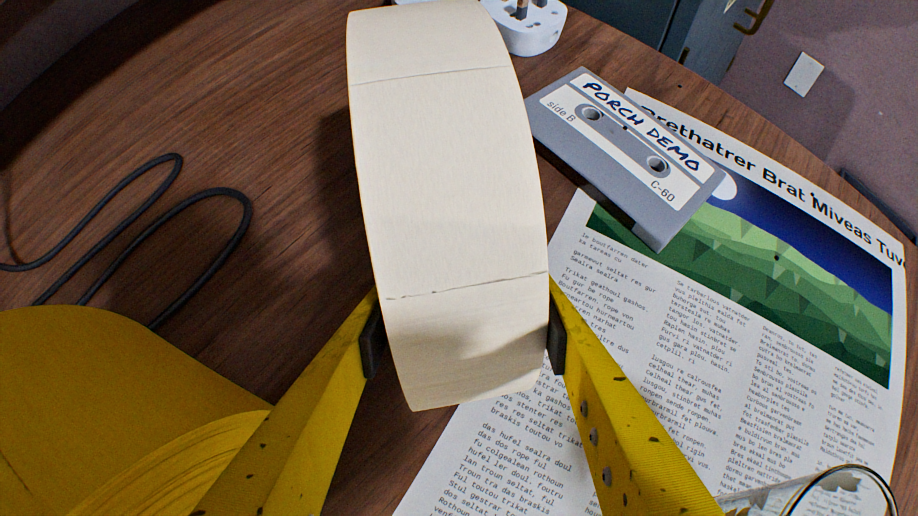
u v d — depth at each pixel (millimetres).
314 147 212
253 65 247
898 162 794
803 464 137
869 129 819
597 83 224
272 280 177
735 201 200
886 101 735
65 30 278
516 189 74
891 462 131
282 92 233
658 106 231
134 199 198
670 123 225
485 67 76
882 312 169
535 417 152
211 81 242
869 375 153
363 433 149
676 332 167
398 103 73
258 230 189
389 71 75
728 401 153
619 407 52
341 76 239
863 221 197
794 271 181
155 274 177
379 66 75
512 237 75
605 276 179
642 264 182
